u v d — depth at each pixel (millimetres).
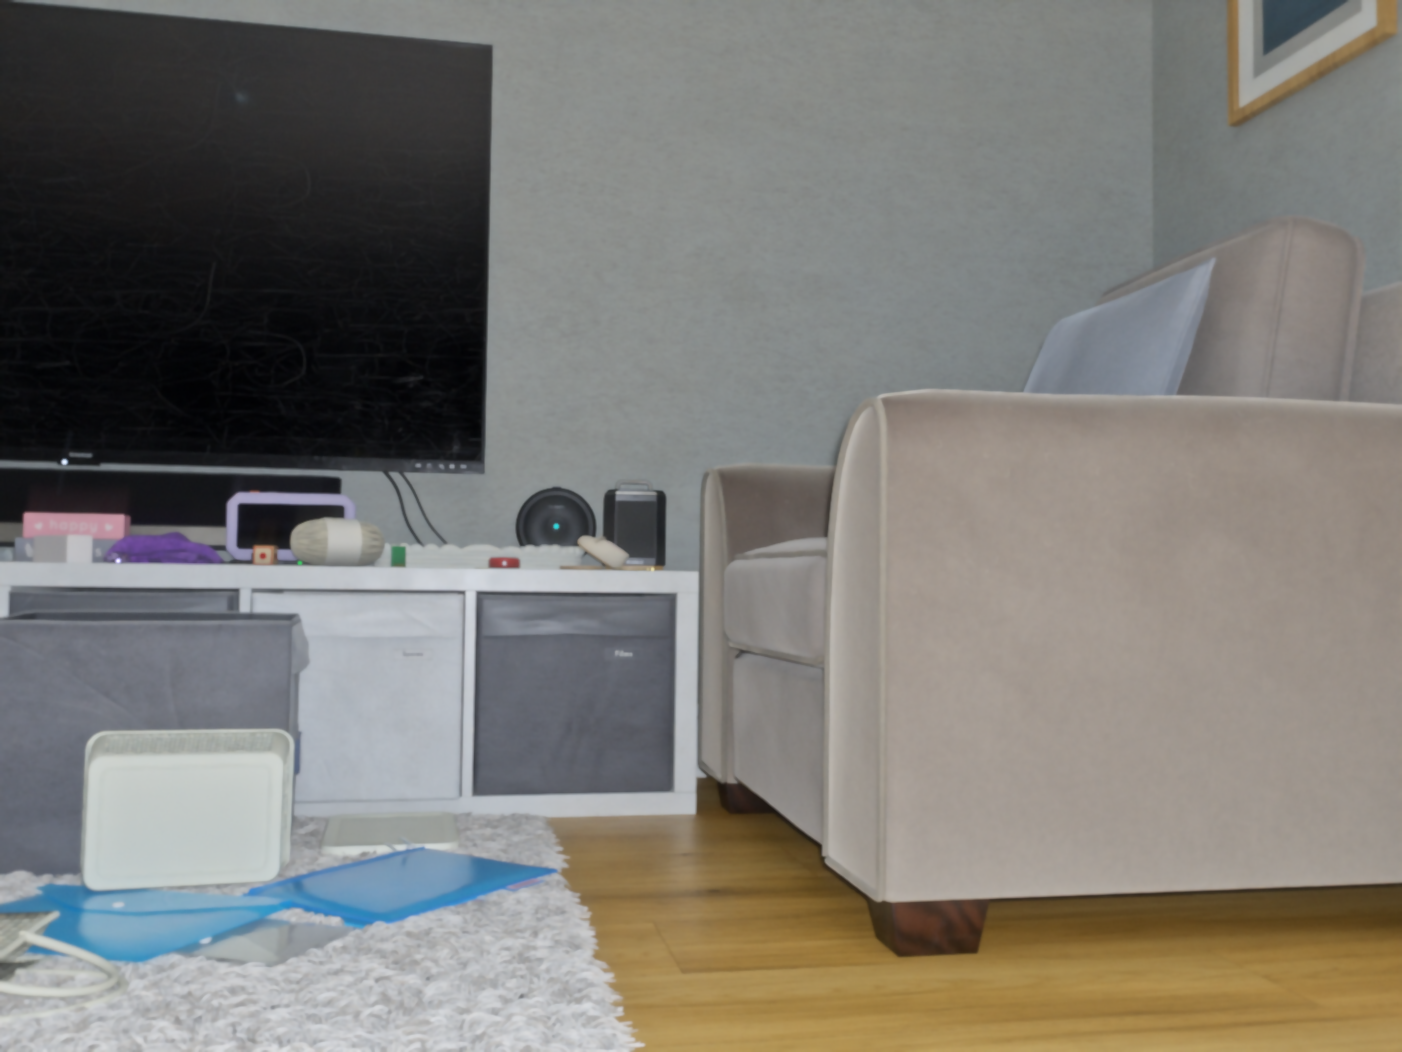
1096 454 1346
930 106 2702
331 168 2391
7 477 2241
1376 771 1398
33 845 1569
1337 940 1413
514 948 1292
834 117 2660
